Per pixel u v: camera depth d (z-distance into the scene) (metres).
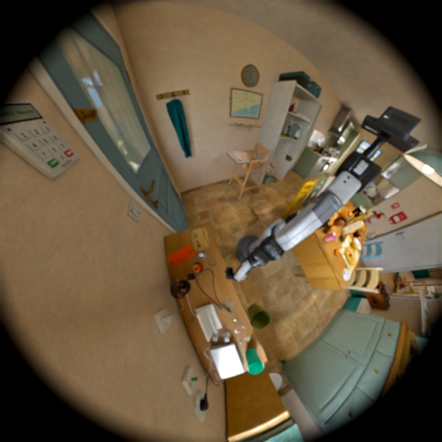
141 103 0.447
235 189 1.957
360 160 0.084
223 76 0.491
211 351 0.208
